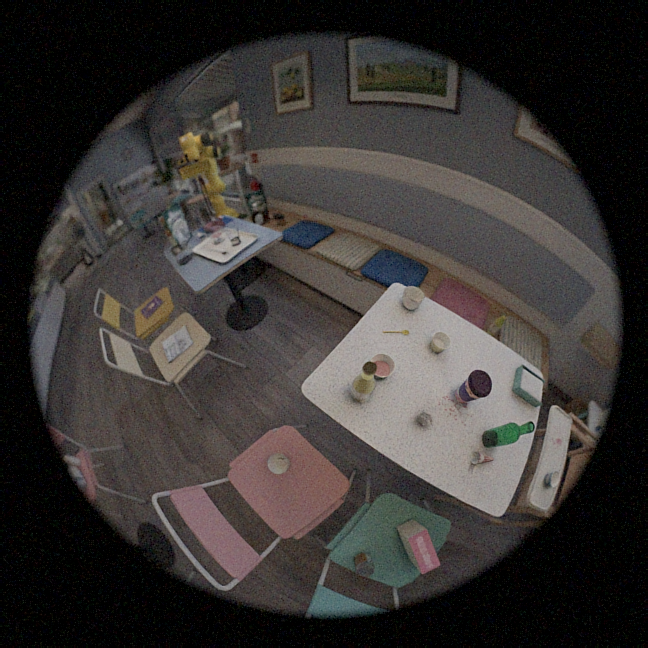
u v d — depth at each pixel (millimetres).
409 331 691
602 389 592
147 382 1351
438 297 1117
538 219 641
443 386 564
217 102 2513
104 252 3525
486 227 893
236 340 1586
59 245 2892
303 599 445
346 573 585
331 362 638
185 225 1154
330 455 1073
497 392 524
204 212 3540
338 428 1172
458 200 946
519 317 1051
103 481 723
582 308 636
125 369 642
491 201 800
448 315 725
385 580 339
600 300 492
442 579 437
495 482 354
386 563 395
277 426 1188
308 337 1577
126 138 2152
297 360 1465
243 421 1204
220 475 976
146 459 960
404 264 1301
